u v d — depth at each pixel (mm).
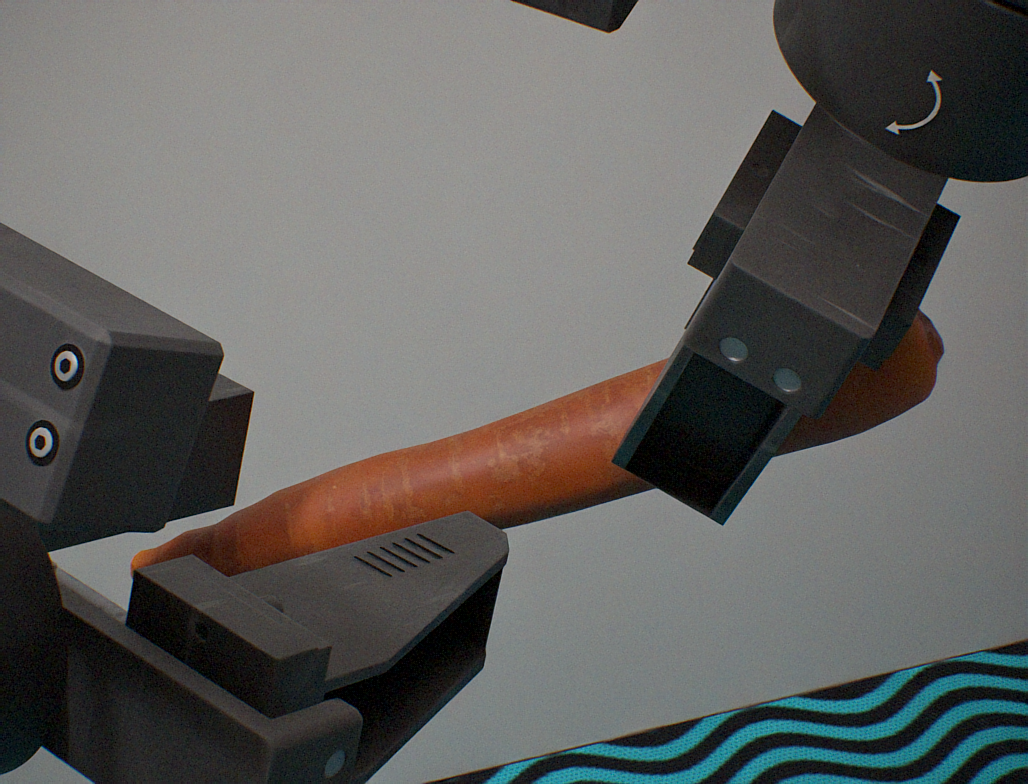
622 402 564
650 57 766
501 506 570
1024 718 903
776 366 464
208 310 763
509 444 569
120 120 724
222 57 724
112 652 457
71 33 707
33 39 704
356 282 774
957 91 476
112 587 801
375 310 780
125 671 456
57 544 539
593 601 863
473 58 748
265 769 438
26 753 472
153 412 405
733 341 465
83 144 724
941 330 852
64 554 789
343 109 744
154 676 451
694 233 802
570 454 564
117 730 459
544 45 753
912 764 885
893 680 919
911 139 485
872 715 905
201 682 449
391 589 495
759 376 466
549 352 808
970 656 929
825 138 485
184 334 409
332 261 767
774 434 509
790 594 889
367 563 502
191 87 726
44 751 824
